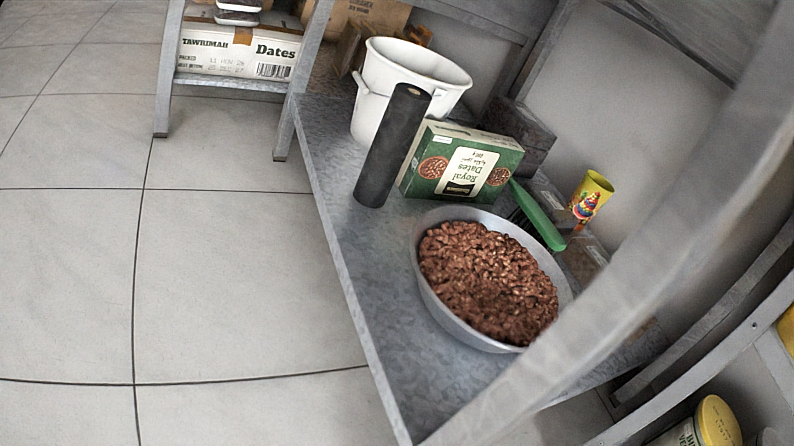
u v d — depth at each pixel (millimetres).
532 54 1059
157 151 847
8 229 505
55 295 492
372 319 506
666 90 765
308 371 629
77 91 872
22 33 965
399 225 665
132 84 1001
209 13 912
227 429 500
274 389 581
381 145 600
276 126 1117
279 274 750
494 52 1281
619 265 209
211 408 512
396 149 600
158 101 813
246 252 754
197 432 475
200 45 833
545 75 1093
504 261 618
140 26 1320
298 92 882
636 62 828
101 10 1334
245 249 759
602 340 215
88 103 857
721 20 265
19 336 406
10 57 834
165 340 553
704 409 455
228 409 523
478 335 460
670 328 760
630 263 202
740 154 145
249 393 557
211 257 710
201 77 877
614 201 909
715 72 604
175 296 617
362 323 504
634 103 846
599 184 897
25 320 430
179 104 1017
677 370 730
